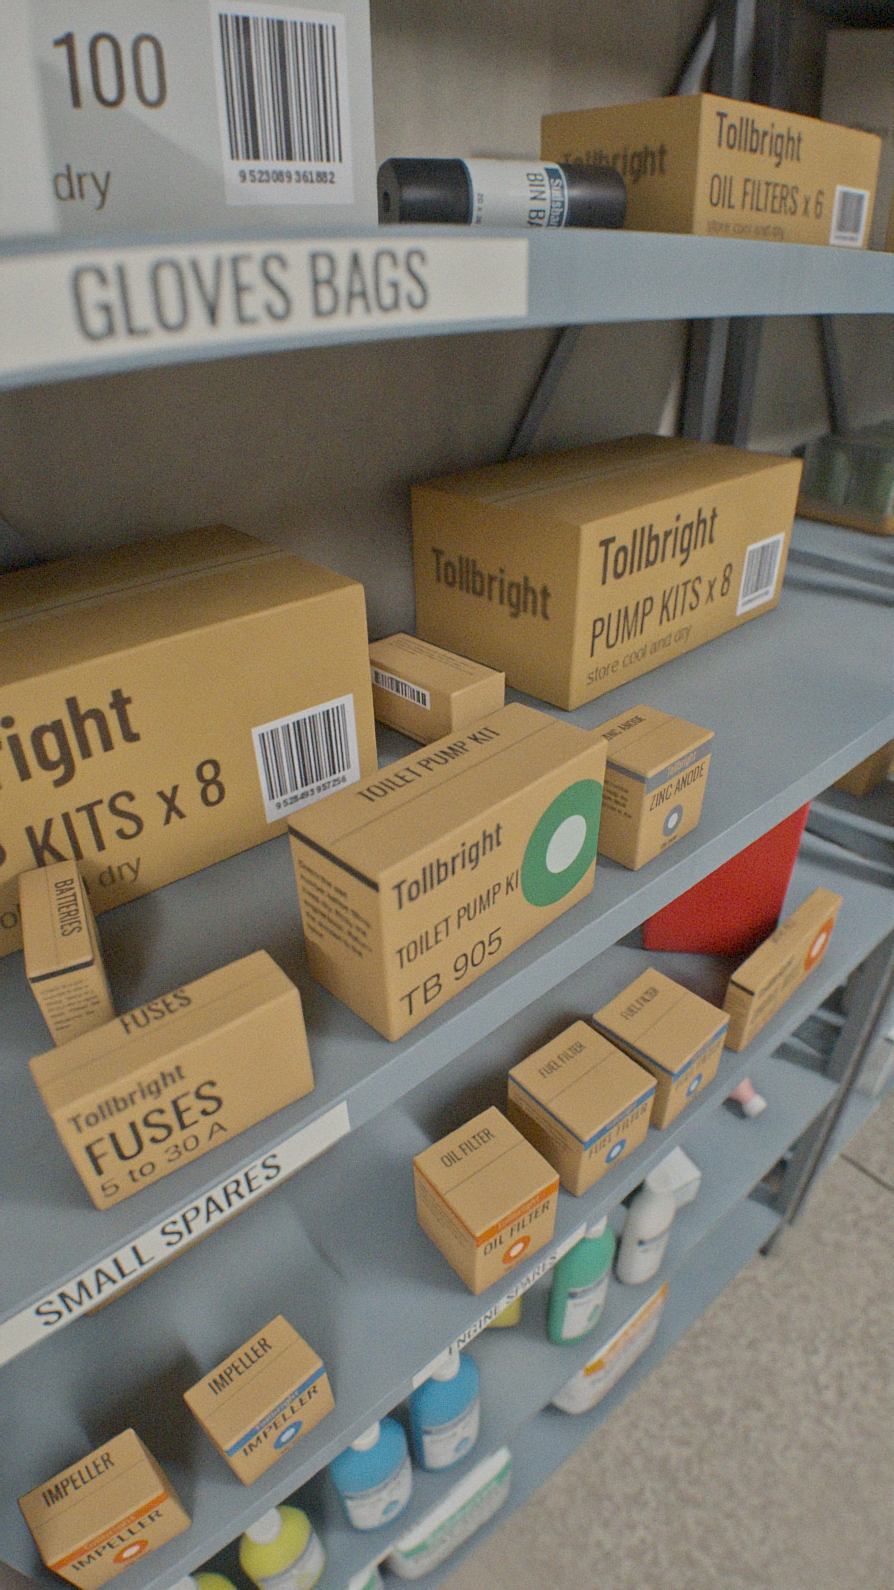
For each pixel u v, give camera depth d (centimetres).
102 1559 48.0
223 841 55.3
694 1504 123.8
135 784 49.3
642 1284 104.6
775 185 64.6
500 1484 104.4
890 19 88.3
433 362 79.7
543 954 48.3
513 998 47.8
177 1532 52.5
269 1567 67.6
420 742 67.9
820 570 103.5
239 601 51.4
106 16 30.7
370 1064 42.1
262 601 51.3
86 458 62.7
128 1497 48.2
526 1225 66.8
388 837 39.3
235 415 69.1
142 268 19.9
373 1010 42.9
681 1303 138.9
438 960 43.0
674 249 31.7
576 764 45.2
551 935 49.6
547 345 88.0
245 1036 36.1
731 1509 122.7
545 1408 125.6
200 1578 65.4
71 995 41.3
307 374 71.8
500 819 42.0
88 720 45.8
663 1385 139.9
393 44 63.0
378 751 67.9
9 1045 43.1
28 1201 35.7
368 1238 72.1
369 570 85.1
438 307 26.0
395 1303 67.3
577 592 66.8
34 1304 32.3
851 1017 123.1
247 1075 37.2
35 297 18.6
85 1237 34.4
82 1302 34.1
